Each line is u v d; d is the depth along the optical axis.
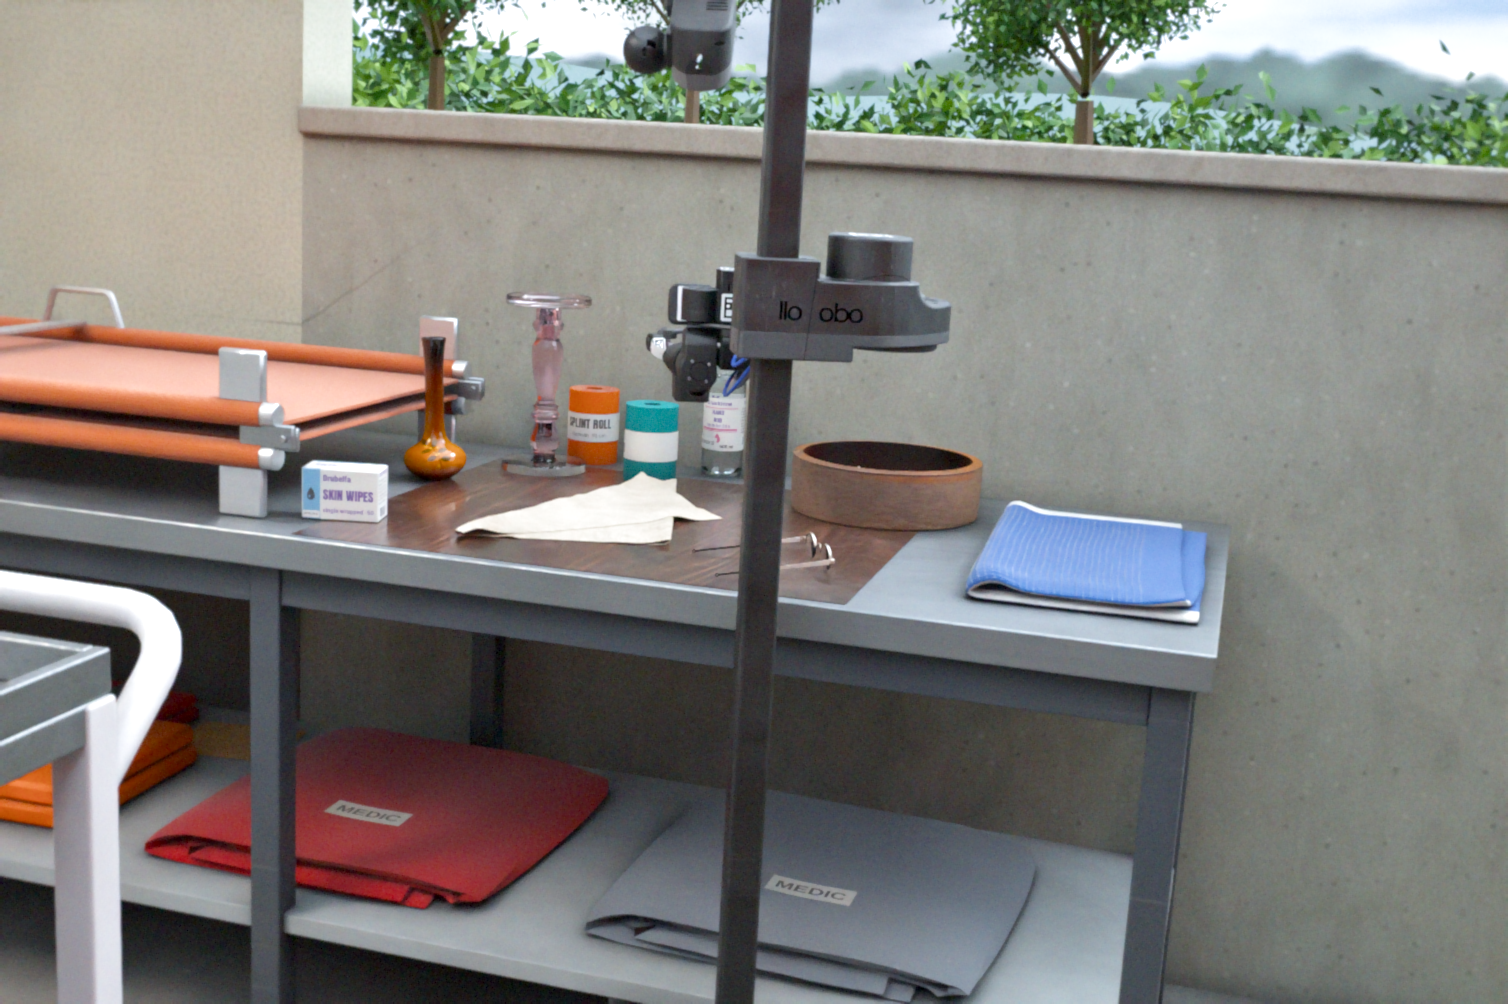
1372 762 2.391
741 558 1.723
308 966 2.432
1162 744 1.749
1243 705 2.427
